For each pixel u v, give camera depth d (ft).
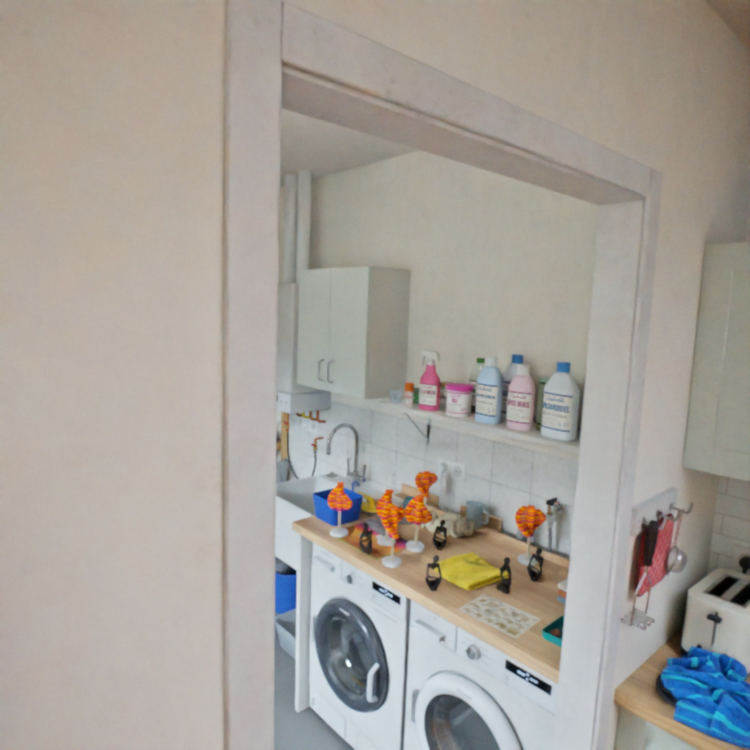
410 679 6.574
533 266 7.219
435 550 7.101
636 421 4.094
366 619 7.071
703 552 5.640
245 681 2.084
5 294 1.475
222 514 1.981
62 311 1.571
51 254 1.536
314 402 10.466
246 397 1.951
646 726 4.479
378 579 6.510
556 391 6.274
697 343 4.768
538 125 2.887
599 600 4.246
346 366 8.874
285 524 9.153
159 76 1.667
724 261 4.573
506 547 7.260
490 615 5.602
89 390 1.643
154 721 1.896
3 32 1.400
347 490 8.283
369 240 9.630
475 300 7.966
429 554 6.978
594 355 4.175
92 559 1.702
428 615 6.267
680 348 4.588
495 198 7.606
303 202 10.181
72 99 1.523
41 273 1.525
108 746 1.798
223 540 1.996
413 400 8.414
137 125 1.643
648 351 4.177
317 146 8.577
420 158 8.617
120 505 1.741
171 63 1.685
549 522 7.015
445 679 5.972
